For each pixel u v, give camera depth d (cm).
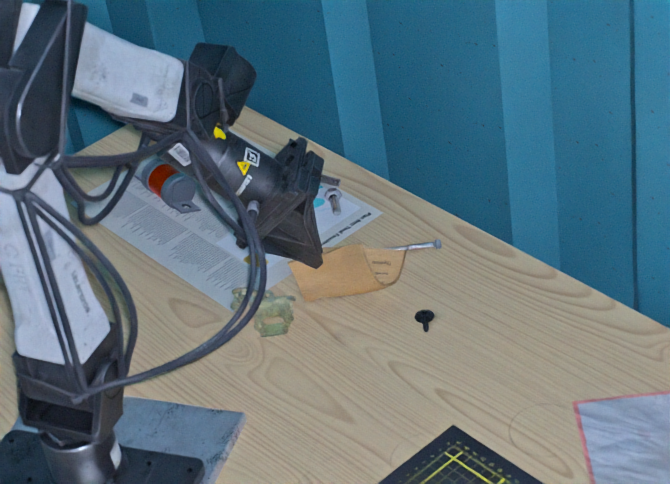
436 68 162.3
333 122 183.8
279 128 178.4
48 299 116.9
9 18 116.4
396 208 163.0
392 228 160.3
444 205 181.1
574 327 144.4
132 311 121.2
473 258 154.6
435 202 182.3
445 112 165.1
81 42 115.0
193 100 133.5
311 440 137.0
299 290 154.1
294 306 152.2
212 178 141.4
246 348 148.1
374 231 160.3
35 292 120.6
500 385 139.4
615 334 142.9
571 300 147.5
